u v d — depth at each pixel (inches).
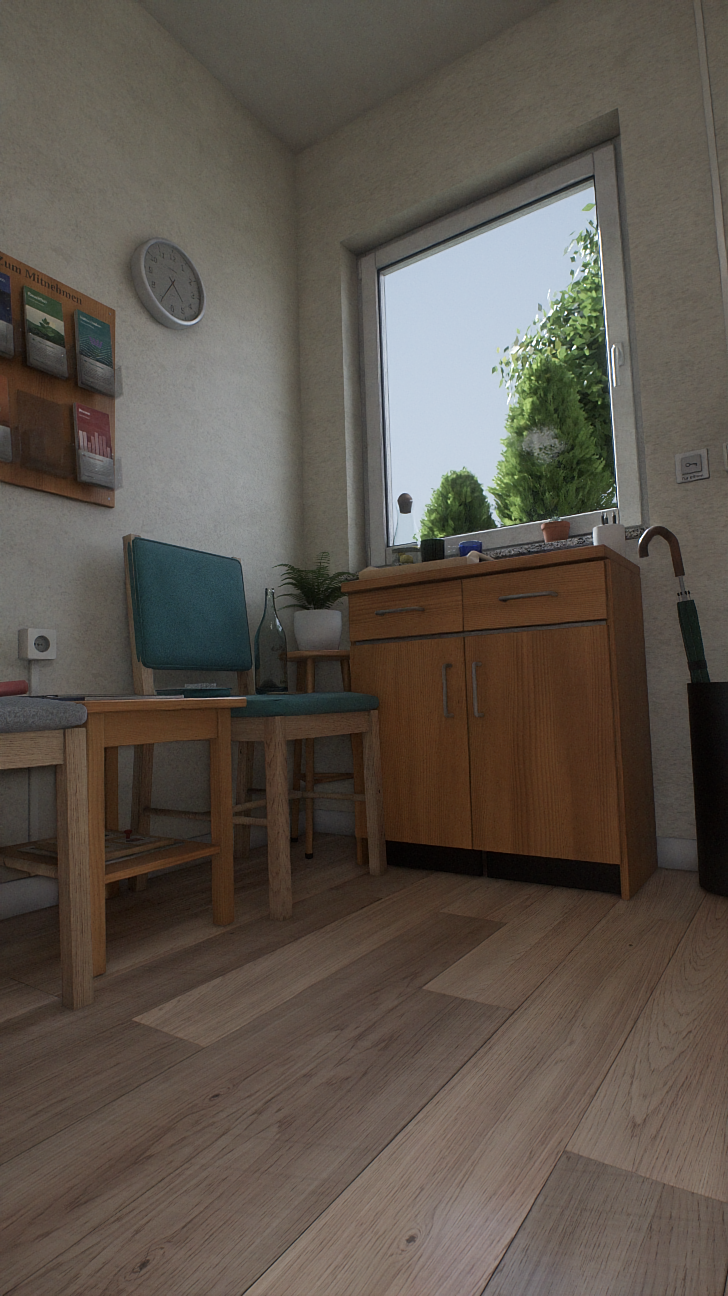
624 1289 20.38
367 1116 29.72
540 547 77.54
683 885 63.12
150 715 51.62
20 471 63.19
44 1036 37.78
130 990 43.76
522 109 82.66
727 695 59.54
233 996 42.52
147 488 76.14
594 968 44.97
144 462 76.03
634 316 77.91
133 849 53.01
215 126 89.24
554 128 80.21
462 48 86.74
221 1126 29.32
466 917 56.33
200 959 48.83
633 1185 24.84
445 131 88.75
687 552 70.02
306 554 98.68
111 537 71.75
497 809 65.74
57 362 65.34
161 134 81.23
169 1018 39.72
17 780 61.57
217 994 42.88
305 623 84.31
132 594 69.49
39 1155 27.58
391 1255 22.10
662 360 72.24
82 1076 33.55
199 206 85.82
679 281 71.59
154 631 69.79
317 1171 26.26
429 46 86.35
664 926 52.40
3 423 60.78
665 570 71.17
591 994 41.11
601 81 77.21
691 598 69.63
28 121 66.64
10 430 62.63
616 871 61.51
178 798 76.72
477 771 67.10
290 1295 20.65
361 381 99.46
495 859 68.09
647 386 72.98
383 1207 24.28
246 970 46.63
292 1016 39.58
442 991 42.30
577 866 63.50
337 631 85.43
